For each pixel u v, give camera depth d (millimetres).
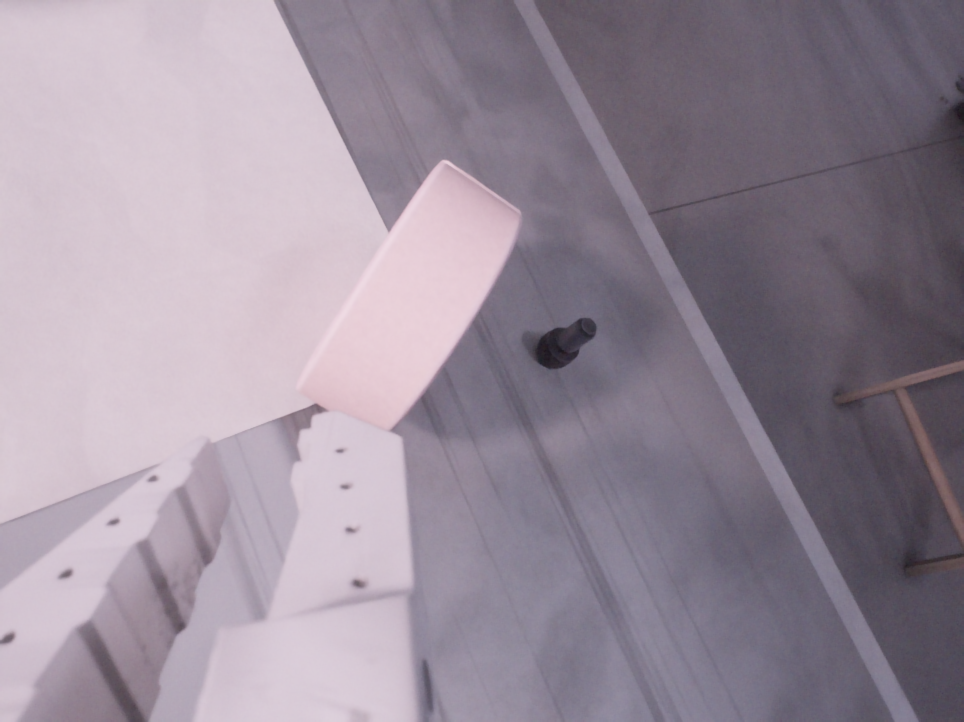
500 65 272
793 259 1799
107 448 163
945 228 2205
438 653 178
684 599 215
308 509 89
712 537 229
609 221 265
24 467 155
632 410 235
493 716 178
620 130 1700
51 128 186
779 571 236
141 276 182
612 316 247
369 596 73
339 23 245
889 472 1643
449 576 187
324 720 51
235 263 194
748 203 1808
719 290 1631
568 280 245
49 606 78
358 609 60
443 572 187
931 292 2024
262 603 165
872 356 1786
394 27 256
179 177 197
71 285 173
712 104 1911
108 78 199
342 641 57
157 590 92
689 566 221
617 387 236
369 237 216
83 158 187
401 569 77
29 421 158
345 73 238
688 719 201
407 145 237
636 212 273
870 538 1533
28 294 168
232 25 224
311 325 197
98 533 90
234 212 200
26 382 161
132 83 202
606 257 257
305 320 196
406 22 260
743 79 2028
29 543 150
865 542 1521
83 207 182
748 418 257
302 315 197
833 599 241
